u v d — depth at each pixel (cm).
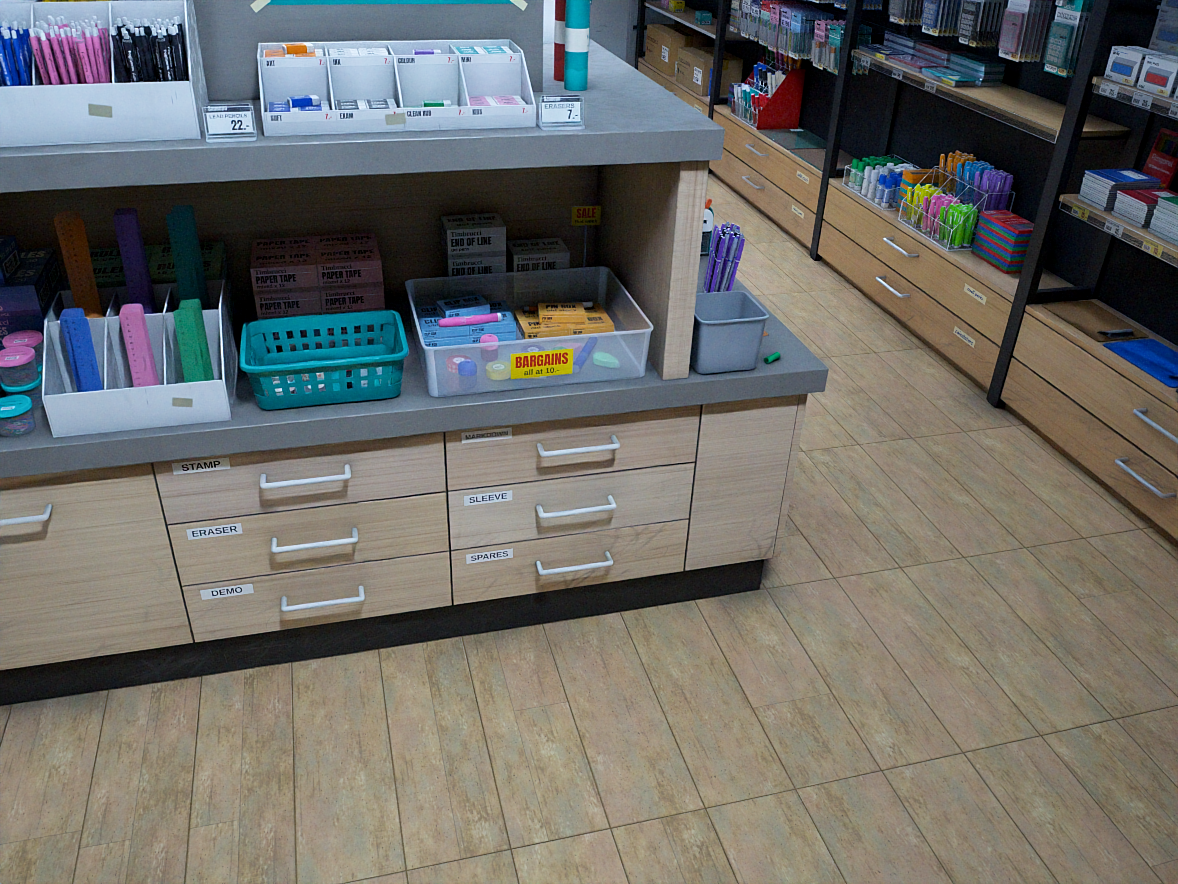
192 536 168.8
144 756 170.8
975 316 295.0
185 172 136.2
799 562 224.4
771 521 202.7
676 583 207.9
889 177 343.3
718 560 204.5
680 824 163.1
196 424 158.5
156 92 134.0
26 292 163.6
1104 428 249.1
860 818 165.2
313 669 190.4
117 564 167.8
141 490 161.8
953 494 250.4
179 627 177.8
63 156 131.1
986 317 290.0
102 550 165.6
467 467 176.4
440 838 159.2
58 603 168.7
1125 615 212.2
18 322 165.7
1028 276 269.9
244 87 158.2
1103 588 219.9
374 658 193.5
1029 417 276.4
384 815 162.5
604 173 198.3
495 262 194.0
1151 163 251.5
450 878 153.0
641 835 161.0
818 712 185.4
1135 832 164.2
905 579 220.4
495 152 146.3
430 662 193.2
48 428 155.8
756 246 400.9
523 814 163.7
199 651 184.6
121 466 158.7
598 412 175.0
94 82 132.9
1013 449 270.6
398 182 192.6
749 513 200.0
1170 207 225.9
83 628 172.6
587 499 187.2
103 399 152.5
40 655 173.1
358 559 180.5
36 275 166.6
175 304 171.5
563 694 187.2
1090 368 251.6
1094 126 259.7
